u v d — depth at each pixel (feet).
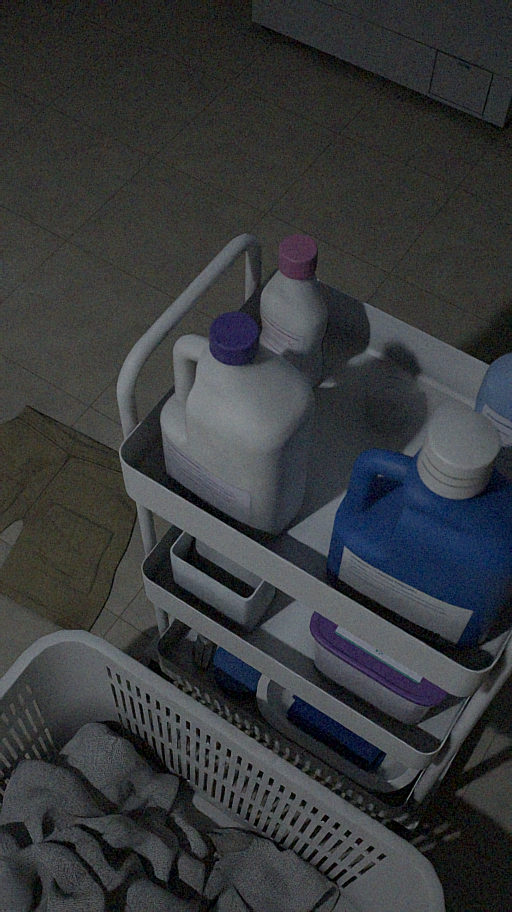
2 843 4.144
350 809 4.047
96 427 6.064
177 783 4.778
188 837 4.624
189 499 3.407
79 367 6.300
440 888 3.896
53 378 6.252
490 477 2.597
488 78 7.174
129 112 7.571
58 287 6.645
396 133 7.496
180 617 4.155
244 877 4.637
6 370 6.279
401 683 3.650
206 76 7.807
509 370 2.962
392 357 3.794
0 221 6.954
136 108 7.597
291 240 3.233
